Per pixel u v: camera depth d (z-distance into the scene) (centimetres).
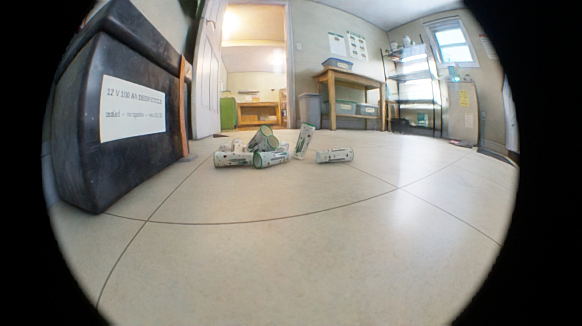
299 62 178.9
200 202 15.2
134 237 7.4
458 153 35.3
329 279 6.3
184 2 47.7
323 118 202.6
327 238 9.9
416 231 8.0
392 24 158.6
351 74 153.7
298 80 184.2
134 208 11.4
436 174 18.5
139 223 9.3
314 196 16.7
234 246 9.2
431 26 83.6
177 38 61.2
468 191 9.3
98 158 8.4
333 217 12.4
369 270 6.2
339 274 6.5
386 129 232.2
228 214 13.3
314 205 14.8
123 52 9.3
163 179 21.5
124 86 12.2
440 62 107.9
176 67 28.2
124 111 13.5
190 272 6.2
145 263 5.5
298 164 30.3
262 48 352.2
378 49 198.3
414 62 161.5
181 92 32.6
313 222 12.0
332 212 13.3
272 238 10.2
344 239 9.5
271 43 307.7
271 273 7.1
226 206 14.7
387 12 129.7
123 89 12.2
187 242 8.8
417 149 45.0
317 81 178.8
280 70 551.5
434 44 100.0
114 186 11.2
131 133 15.8
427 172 20.2
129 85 13.4
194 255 7.7
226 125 387.9
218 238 9.9
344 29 178.3
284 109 589.4
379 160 31.1
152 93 21.0
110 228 6.7
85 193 5.9
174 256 7.1
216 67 138.6
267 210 14.2
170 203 14.1
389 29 179.8
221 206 14.7
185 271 6.2
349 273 6.4
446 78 85.6
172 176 23.2
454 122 90.9
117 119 12.0
